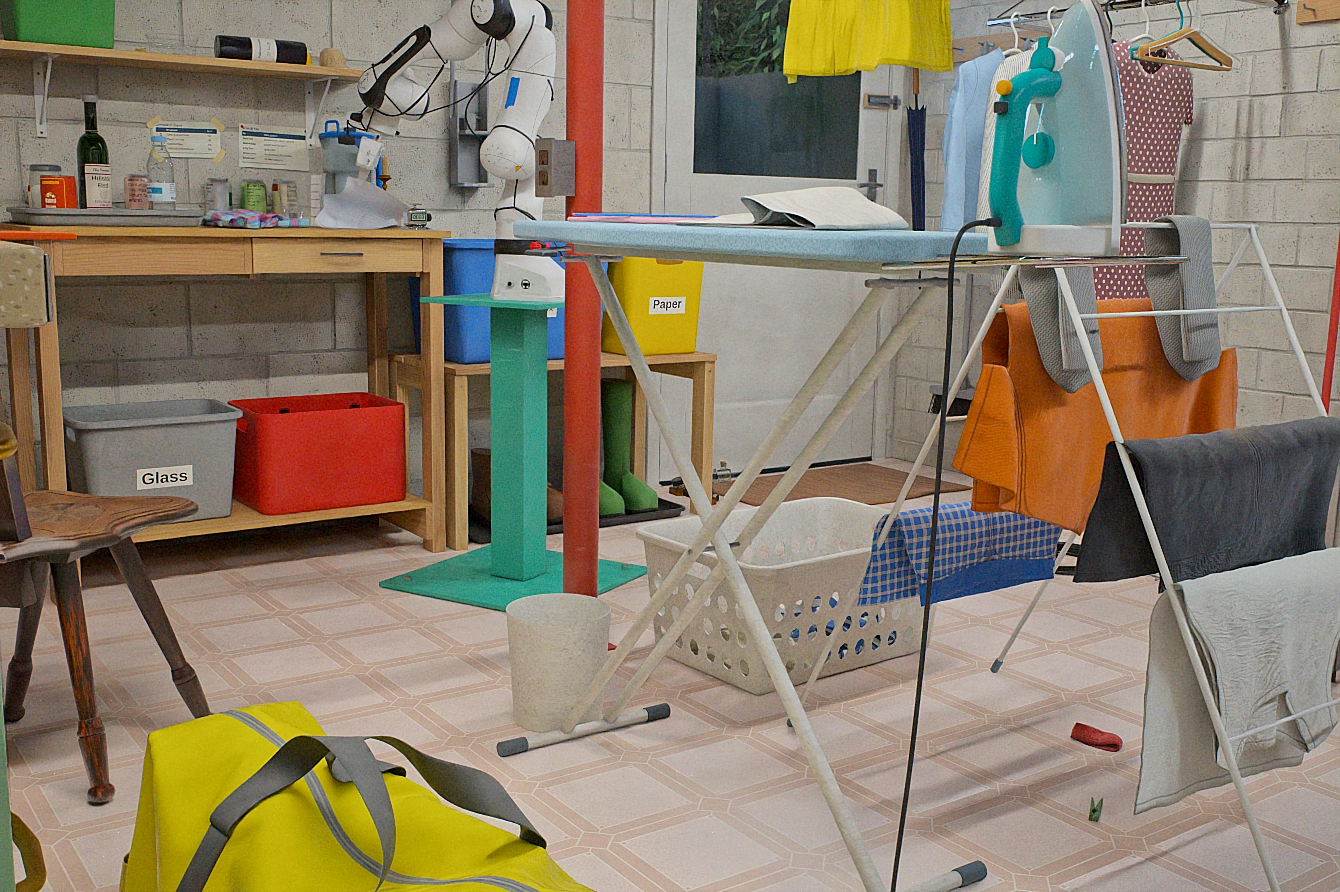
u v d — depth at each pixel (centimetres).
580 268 268.4
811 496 440.6
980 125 406.3
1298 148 374.7
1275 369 386.0
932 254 150.4
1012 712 252.6
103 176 323.2
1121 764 229.4
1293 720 197.6
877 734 240.5
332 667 269.6
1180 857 196.2
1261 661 187.9
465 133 383.3
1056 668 277.9
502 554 331.2
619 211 428.2
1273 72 378.7
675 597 272.1
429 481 357.9
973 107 404.0
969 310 469.4
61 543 203.1
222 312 360.1
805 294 479.4
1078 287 191.1
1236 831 205.0
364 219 359.3
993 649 289.3
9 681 234.6
